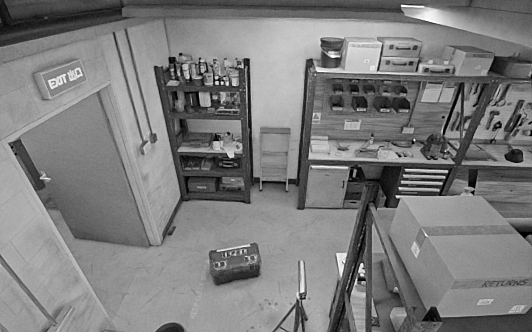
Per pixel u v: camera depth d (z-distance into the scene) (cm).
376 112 369.3
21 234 152.7
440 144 380.2
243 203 409.9
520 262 93.6
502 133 376.4
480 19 171.8
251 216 387.1
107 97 236.2
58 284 180.5
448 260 94.3
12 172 146.3
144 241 332.5
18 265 151.1
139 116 280.3
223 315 270.0
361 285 203.8
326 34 328.5
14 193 147.8
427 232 105.1
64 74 173.7
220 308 275.9
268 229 366.8
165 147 347.5
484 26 168.2
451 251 97.6
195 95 350.6
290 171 440.0
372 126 382.1
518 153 347.3
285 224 374.9
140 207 307.5
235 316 269.4
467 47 304.9
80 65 187.5
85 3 196.0
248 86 364.6
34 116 158.7
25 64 151.3
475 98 351.7
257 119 393.3
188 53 347.7
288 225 373.4
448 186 366.2
